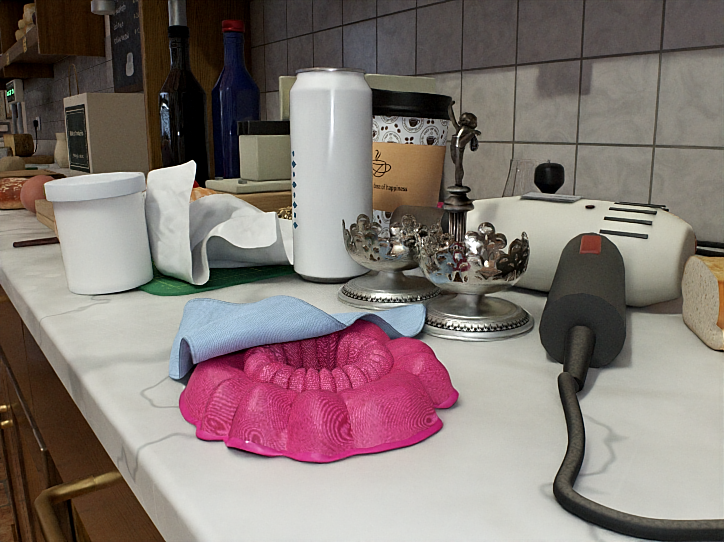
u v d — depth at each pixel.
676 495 0.207
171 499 0.212
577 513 0.194
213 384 0.263
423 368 0.271
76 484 0.398
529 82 0.823
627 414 0.268
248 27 1.419
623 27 0.705
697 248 0.614
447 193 0.977
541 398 0.285
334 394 0.247
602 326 0.313
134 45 2.078
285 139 0.808
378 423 0.240
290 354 0.299
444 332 0.369
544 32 0.793
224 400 0.248
